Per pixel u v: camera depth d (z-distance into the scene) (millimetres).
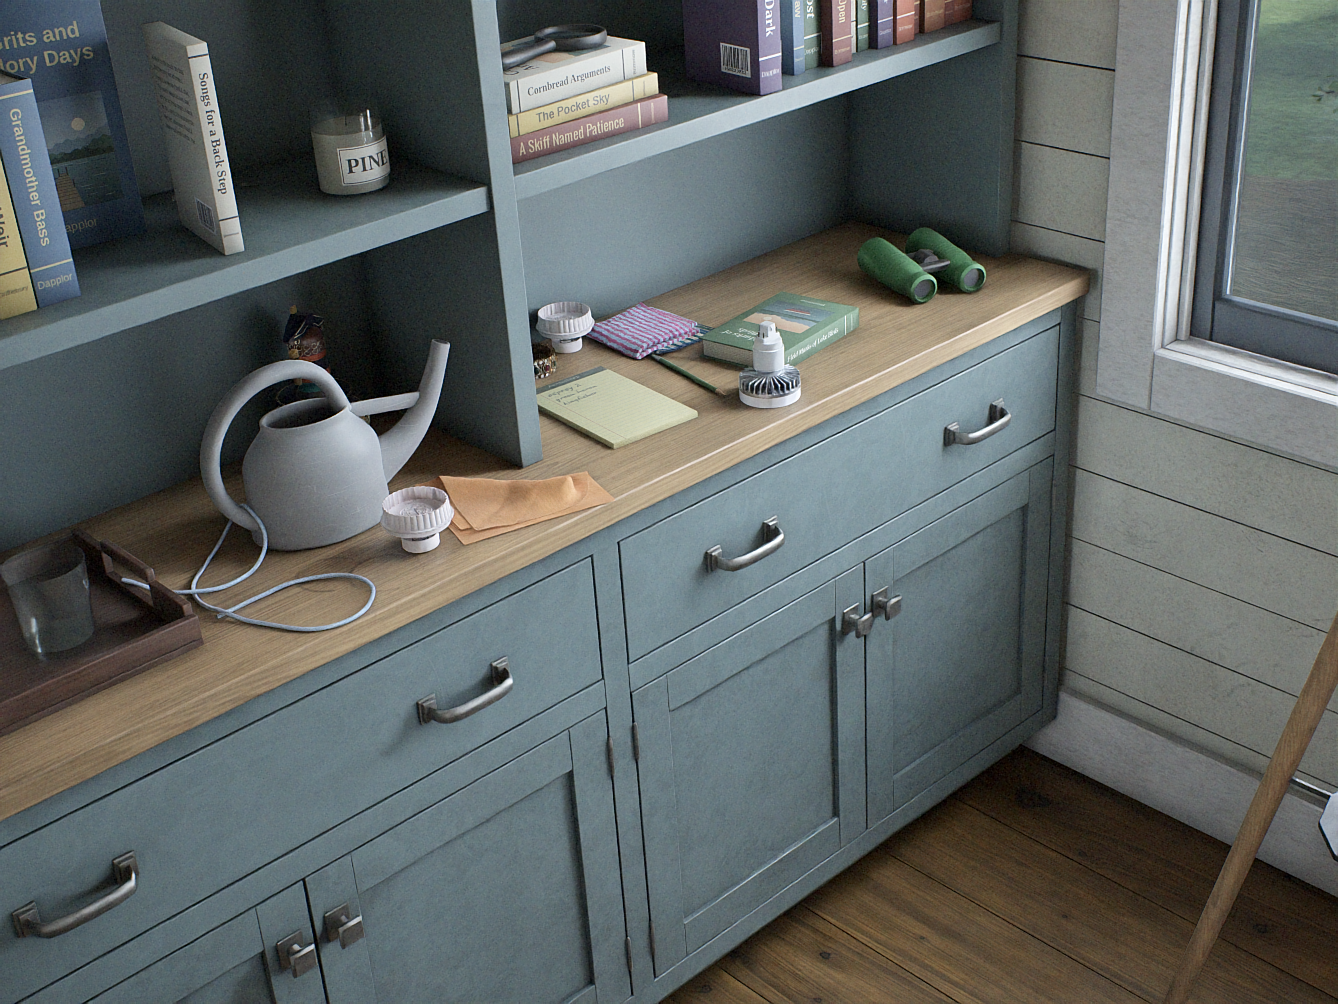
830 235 2696
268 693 1739
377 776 1873
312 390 2061
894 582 2439
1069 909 2588
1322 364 2351
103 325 1634
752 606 2225
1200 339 2490
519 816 2058
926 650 2548
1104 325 2510
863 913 2607
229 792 1744
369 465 1910
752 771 2347
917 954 2524
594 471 2029
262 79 1983
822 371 2241
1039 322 2473
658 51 2375
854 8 2276
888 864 2701
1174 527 2573
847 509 2300
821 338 2296
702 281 2554
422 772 1917
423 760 1913
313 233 1782
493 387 2029
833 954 2534
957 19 2416
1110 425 2593
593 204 2379
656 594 2092
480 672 1931
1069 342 2542
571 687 2039
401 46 1917
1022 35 2460
